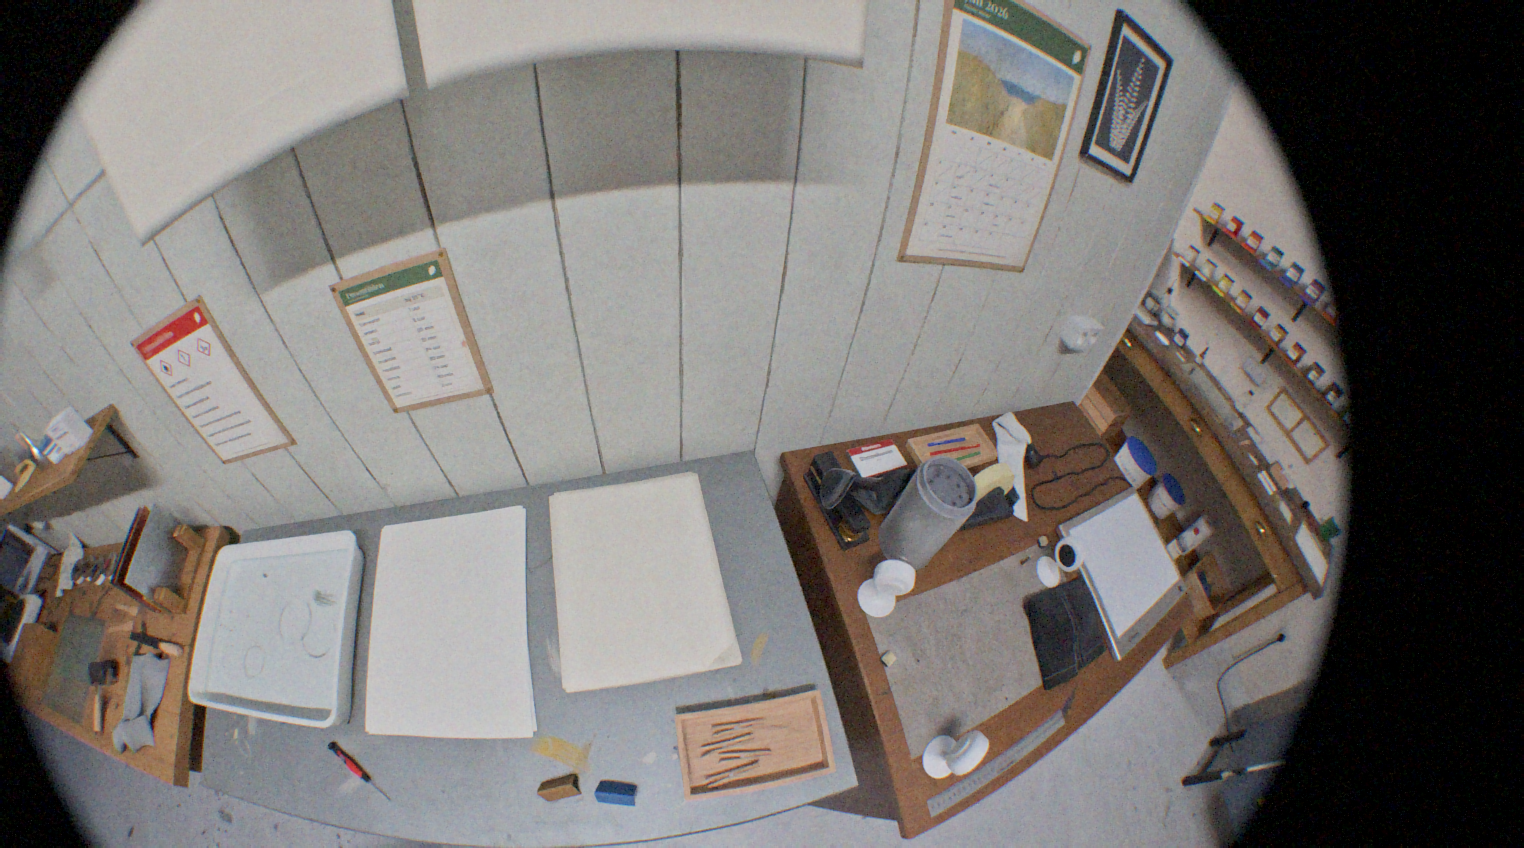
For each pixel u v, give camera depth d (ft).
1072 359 2.641
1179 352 3.511
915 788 1.468
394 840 3.077
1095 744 3.060
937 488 1.899
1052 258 1.847
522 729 1.747
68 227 0.540
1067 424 2.809
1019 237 1.722
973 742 1.307
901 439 2.751
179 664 1.528
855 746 2.068
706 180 1.466
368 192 1.196
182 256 0.998
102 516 1.825
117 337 1.038
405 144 1.111
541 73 1.053
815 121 1.301
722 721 1.771
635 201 1.494
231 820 2.607
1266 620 2.088
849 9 0.652
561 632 2.017
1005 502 2.291
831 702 1.797
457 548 2.338
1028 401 2.979
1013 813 2.887
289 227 1.163
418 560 2.287
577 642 1.987
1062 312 2.211
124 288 0.911
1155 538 1.964
